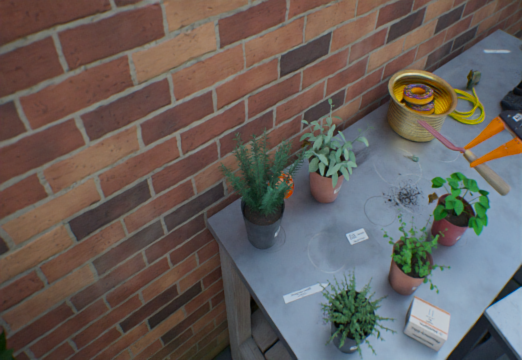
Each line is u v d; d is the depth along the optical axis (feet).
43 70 2.087
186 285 4.069
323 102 3.996
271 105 3.478
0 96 2.015
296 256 3.306
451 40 5.248
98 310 3.365
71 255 2.860
